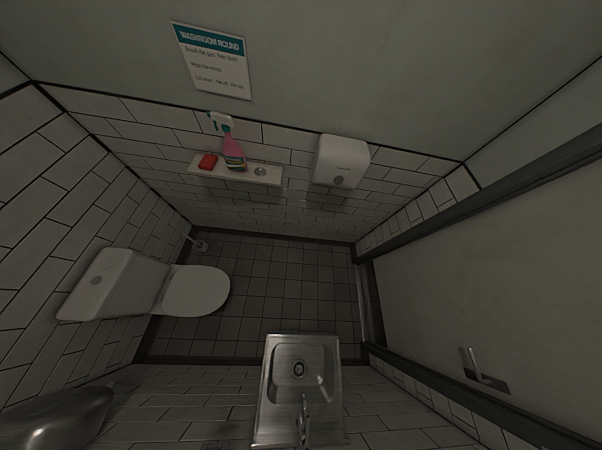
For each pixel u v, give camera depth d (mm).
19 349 593
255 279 1615
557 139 490
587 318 438
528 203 583
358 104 578
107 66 512
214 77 524
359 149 663
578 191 477
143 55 485
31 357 626
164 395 779
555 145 493
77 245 739
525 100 529
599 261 430
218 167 787
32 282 611
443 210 842
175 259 1447
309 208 1247
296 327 1471
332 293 1672
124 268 810
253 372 1092
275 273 1675
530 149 549
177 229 1429
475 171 717
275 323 1459
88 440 496
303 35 432
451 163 783
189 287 1093
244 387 898
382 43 436
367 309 1578
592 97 431
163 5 396
